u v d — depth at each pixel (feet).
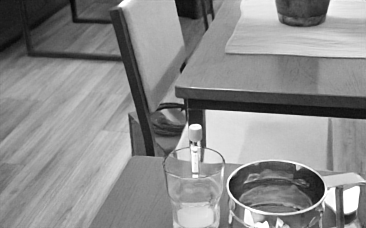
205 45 4.201
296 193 2.209
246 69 3.772
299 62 3.840
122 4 4.050
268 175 2.211
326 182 2.068
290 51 4.016
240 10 4.919
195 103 3.678
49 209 6.759
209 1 11.833
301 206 2.218
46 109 9.135
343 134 8.034
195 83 3.608
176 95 3.615
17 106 9.278
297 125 5.099
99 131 8.412
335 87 3.469
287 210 2.264
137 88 4.160
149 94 4.257
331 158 4.624
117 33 4.000
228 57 3.973
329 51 3.986
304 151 4.703
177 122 6.222
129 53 4.049
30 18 12.255
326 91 3.425
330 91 3.423
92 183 7.208
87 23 12.960
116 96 9.457
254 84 3.557
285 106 3.551
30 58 11.166
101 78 10.146
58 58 11.100
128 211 2.455
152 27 4.438
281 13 4.504
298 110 3.544
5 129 8.591
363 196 2.150
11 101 9.456
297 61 3.857
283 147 4.774
